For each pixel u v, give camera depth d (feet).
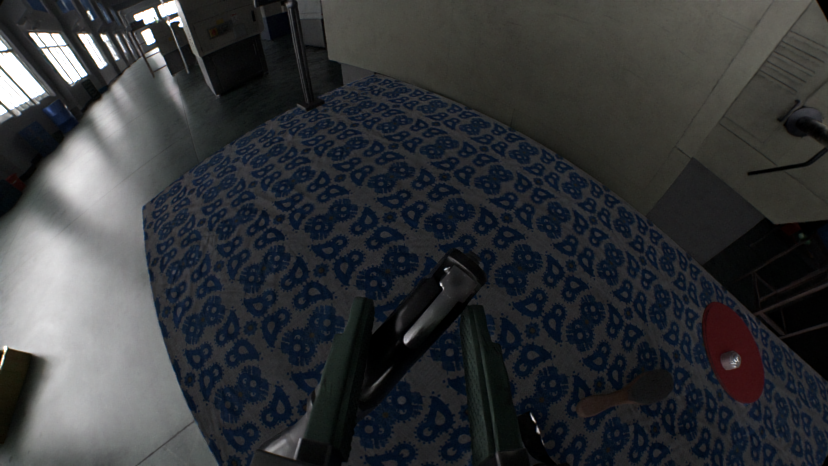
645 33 0.940
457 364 0.948
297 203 1.422
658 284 1.109
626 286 1.115
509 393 0.331
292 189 1.489
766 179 1.732
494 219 1.364
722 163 2.217
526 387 0.876
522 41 1.647
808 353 1.525
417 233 1.307
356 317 0.462
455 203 1.424
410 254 1.238
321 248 1.251
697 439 0.589
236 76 8.232
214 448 0.664
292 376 0.896
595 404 0.763
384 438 0.776
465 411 0.837
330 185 1.502
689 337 0.897
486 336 0.436
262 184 1.524
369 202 1.422
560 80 1.646
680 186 3.062
